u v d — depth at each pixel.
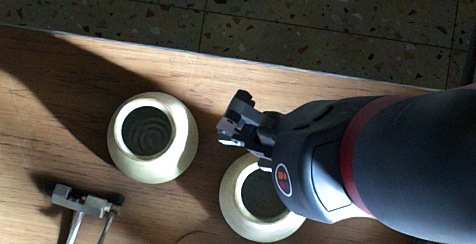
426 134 0.763
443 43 2.084
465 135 0.749
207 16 2.094
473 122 0.753
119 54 1.337
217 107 1.331
